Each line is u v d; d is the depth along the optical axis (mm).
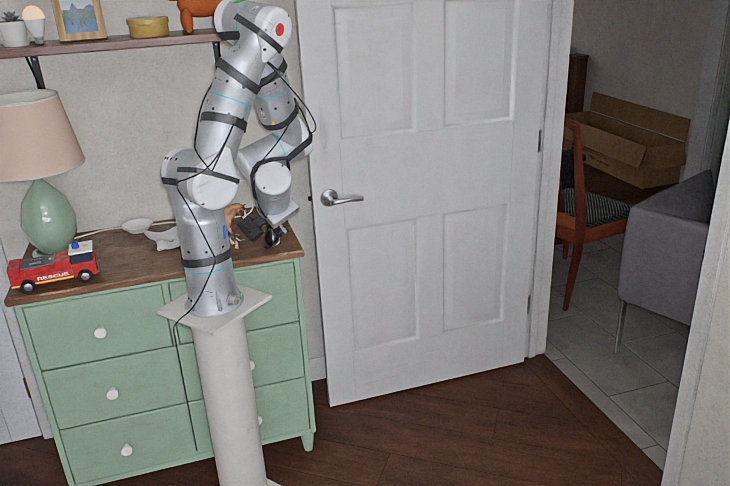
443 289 2629
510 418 2579
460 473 2321
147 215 2383
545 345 2971
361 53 2158
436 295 2623
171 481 2350
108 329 2008
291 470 2373
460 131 2374
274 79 1641
